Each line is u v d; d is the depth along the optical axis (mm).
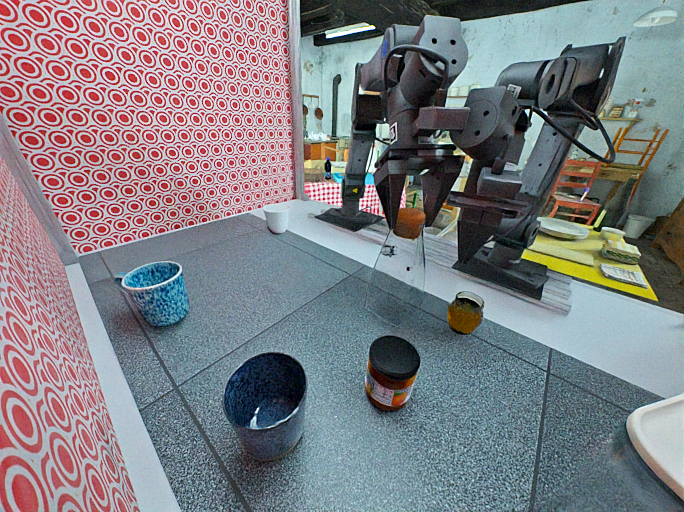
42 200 559
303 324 461
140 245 712
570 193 3605
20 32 477
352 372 376
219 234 796
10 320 178
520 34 3466
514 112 310
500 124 285
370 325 464
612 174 3012
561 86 339
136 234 746
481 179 301
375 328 458
